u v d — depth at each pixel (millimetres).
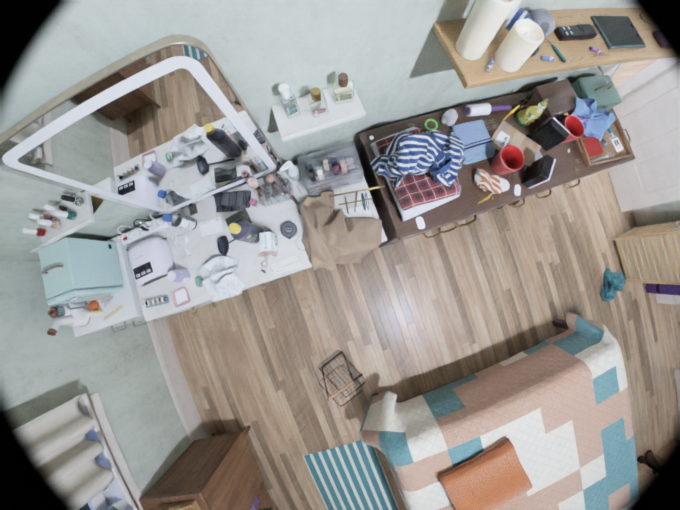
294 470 1698
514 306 1780
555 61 541
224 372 1751
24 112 362
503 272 1797
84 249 874
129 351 1371
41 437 680
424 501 1122
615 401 1155
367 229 1050
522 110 946
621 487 1112
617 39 539
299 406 1735
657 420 1693
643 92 1348
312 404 1736
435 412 1311
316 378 1749
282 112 687
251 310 1783
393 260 1805
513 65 513
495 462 1065
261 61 525
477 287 1790
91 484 756
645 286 1782
